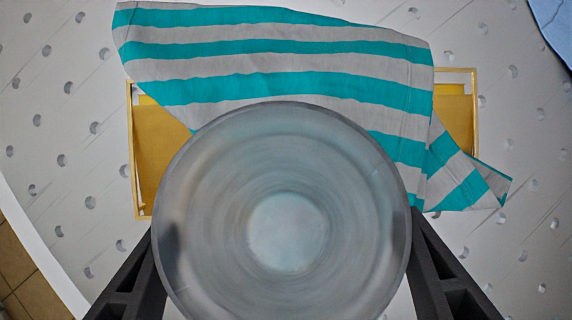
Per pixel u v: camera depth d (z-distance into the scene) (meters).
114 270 0.364
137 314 0.069
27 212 0.366
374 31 0.340
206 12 0.351
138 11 0.347
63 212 0.365
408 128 0.317
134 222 0.363
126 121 0.361
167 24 0.347
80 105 0.362
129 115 0.331
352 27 0.346
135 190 0.337
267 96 0.311
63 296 0.370
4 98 0.364
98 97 0.361
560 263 0.354
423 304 0.073
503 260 0.355
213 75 0.317
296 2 0.355
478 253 0.356
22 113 0.364
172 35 0.342
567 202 0.352
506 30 0.350
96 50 0.360
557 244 0.353
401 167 0.316
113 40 0.349
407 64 0.316
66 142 0.363
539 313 0.355
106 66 0.360
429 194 0.316
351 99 0.309
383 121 0.315
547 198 0.353
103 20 0.360
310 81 0.308
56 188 0.364
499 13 0.350
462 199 0.312
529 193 0.353
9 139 0.365
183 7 0.352
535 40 0.350
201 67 0.319
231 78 0.316
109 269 0.365
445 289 0.069
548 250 0.354
